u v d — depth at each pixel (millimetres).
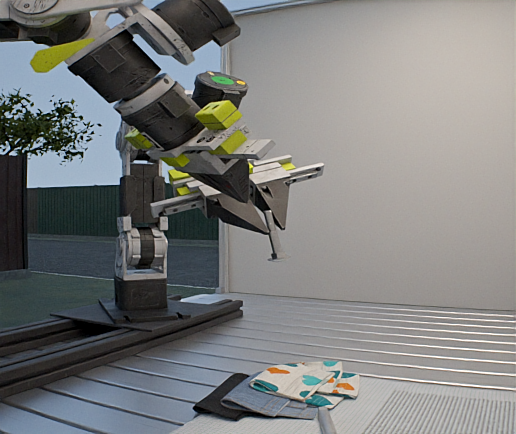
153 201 899
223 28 411
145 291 893
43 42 406
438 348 798
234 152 414
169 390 612
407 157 1178
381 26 1191
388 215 1201
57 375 630
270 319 1040
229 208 533
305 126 1286
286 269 1318
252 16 1343
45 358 620
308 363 675
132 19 378
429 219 1159
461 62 1114
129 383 634
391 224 1198
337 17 1239
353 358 755
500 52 1074
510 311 1074
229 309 1024
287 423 512
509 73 1069
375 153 1211
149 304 896
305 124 1286
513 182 1076
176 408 553
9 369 567
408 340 855
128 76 397
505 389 596
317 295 1283
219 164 441
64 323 838
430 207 1158
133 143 501
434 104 1146
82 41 382
